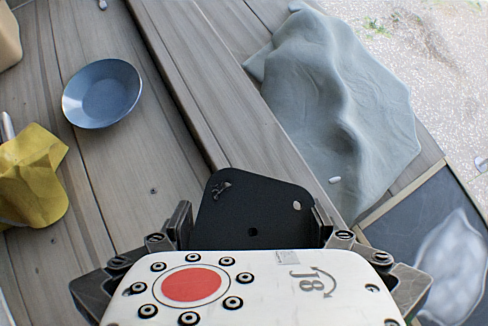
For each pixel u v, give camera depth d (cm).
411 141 43.4
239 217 17.2
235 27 49.8
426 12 201.4
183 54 43.4
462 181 40.8
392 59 174.1
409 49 180.1
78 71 40.7
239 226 17.1
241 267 10.7
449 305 33.5
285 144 38.8
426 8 203.8
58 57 44.3
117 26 47.8
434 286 34.5
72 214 34.7
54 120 39.6
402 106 46.1
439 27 195.8
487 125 162.7
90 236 33.9
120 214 35.4
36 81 42.1
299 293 9.1
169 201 36.7
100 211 35.8
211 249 16.6
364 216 38.4
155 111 41.6
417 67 174.1
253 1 53.1
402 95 47.0
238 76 42.5
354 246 14.6
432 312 33.2
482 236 37.9
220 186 17.5
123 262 13.0
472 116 163.8
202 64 42.9
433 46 185.2
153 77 43.9
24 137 36.2
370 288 9.8
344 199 37.8
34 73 42.7
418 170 41.9
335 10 187.2
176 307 8.3
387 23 188.3
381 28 185.0
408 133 44.0
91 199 35.7
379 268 13.0
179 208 17.3
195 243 16.6
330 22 45.2
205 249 16.6
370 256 13.6
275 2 53.5
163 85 43.5
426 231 37.6
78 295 10.7
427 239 37.2
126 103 40.9
